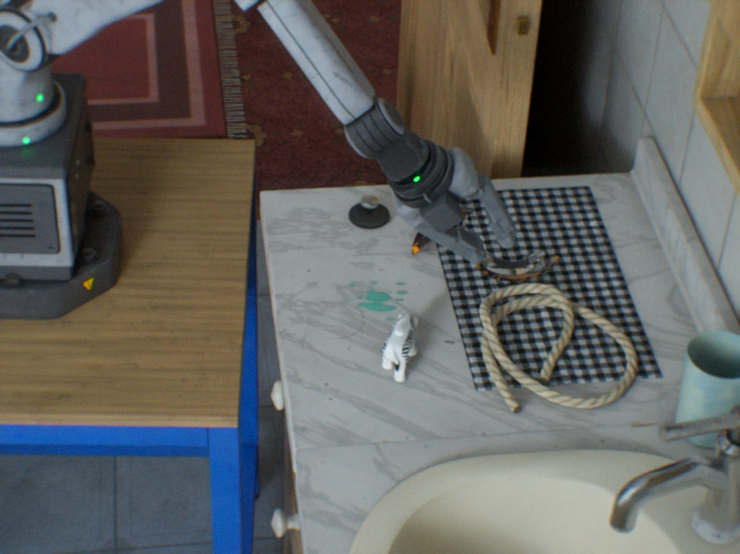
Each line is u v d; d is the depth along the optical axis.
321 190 1.884
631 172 1.931
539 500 1.547
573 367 1.660
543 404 1.619
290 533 2.131
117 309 1.928
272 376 2.866
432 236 1.696
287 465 2.116
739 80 1.365
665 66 1.852
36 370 1.841
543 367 1.648
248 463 2.514
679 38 1.797
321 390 1.624
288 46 1.534
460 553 1.565
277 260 1.781
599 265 1.792
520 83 1.957
